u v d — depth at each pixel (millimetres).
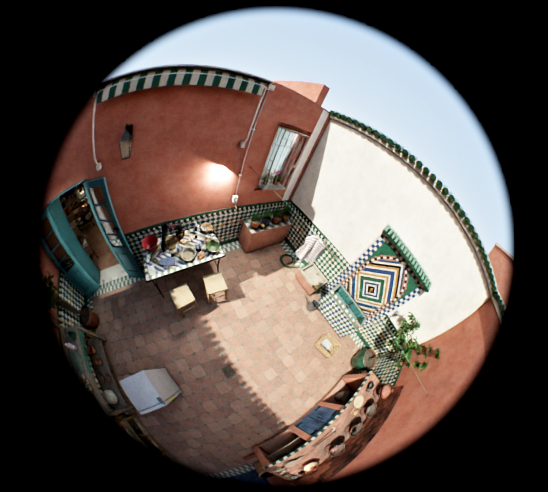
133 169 1036
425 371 876
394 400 875
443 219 1161
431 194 1235
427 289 1420
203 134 1340
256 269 3188
